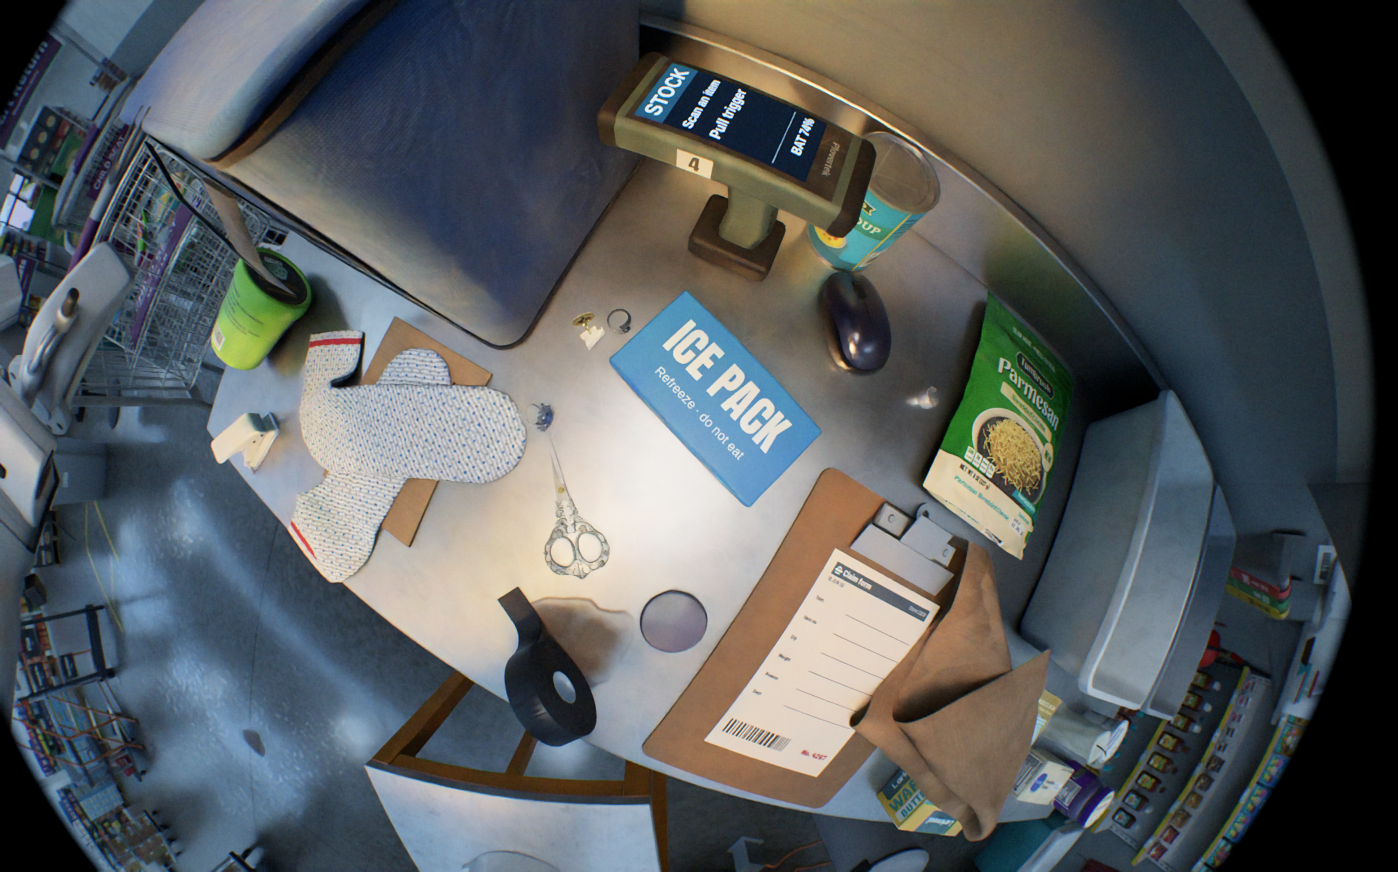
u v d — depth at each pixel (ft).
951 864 3.262
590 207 1.026
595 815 1.052
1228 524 0.624
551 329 1.103
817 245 1.088
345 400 1.028
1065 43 0.331
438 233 0.563
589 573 1.047
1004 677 0.805
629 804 1.065
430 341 1.088
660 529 1.057
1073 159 0.556
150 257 1.842
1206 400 0.618
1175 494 0.815
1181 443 0.720
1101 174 0.518
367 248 0.486
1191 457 0.703
